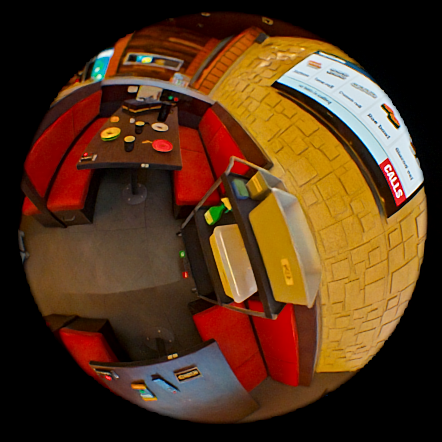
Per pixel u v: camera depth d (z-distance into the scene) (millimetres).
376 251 229
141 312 664
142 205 1112
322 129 452
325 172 517
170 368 168
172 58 881
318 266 492
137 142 550
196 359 251
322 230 561
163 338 617
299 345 355
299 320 428
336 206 480
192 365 221
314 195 597
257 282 410
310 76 235
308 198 634
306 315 402
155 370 128
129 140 461
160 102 718
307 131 537
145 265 902
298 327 417
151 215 1137
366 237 311
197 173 1144
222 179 557
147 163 553
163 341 596
